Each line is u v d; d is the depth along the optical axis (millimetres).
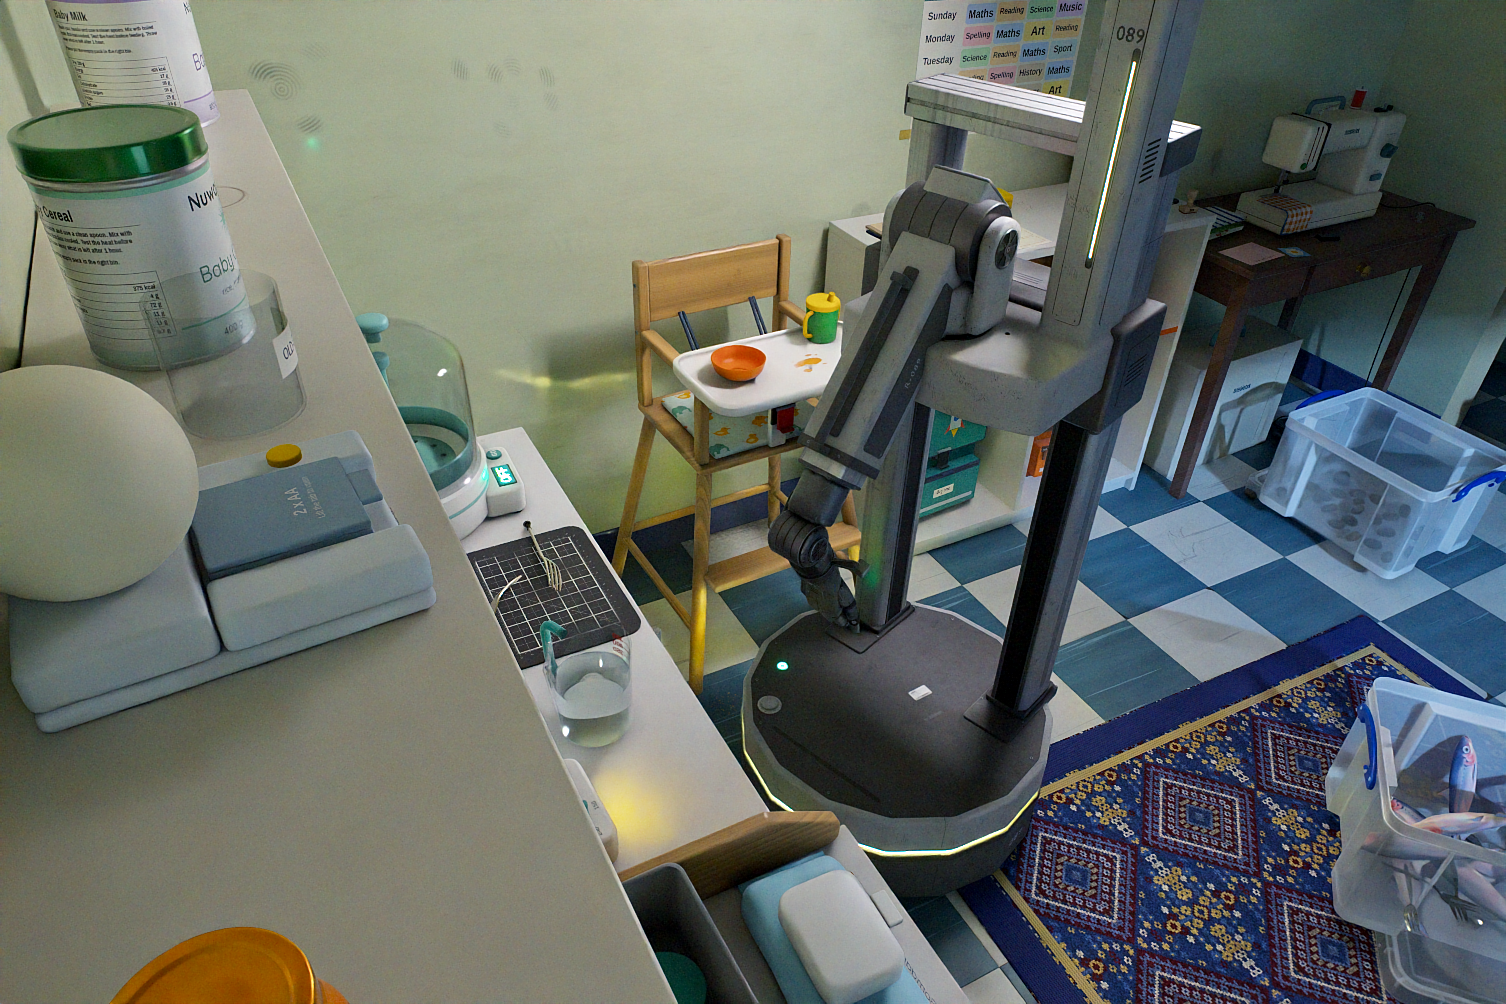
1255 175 3159
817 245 2520
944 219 1370
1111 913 1922
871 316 1413
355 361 645
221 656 414
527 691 417
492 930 331
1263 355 3069
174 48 998
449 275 2121
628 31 2029
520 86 1987
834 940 826
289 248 793
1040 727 1967
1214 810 2124
